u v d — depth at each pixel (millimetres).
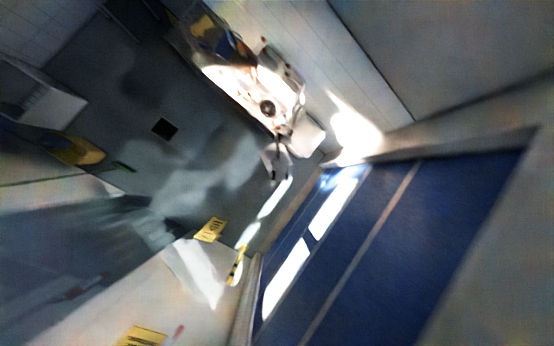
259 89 1782
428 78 816
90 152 1865
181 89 2227
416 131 1021
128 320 1114
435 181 820
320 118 1922
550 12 466
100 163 2053
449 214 667
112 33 1955
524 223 394
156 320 1215
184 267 1767
